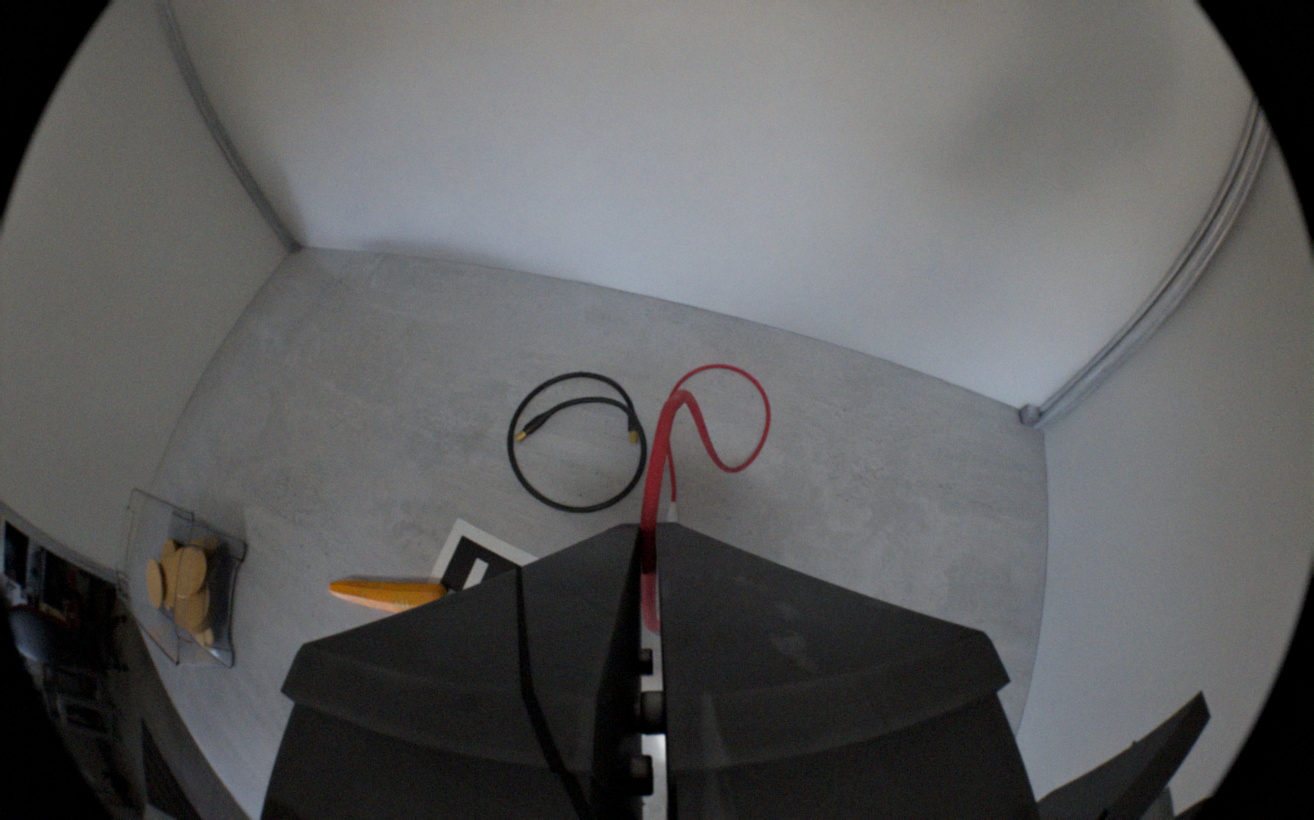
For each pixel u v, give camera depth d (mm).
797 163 269
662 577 53
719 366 414
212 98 281
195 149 319
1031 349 299
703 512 349
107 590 757
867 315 369
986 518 317
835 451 366
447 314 484
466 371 437
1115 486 210
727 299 428
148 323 347
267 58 235
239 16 157
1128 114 89
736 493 355
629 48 227
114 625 662
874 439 368
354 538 349
